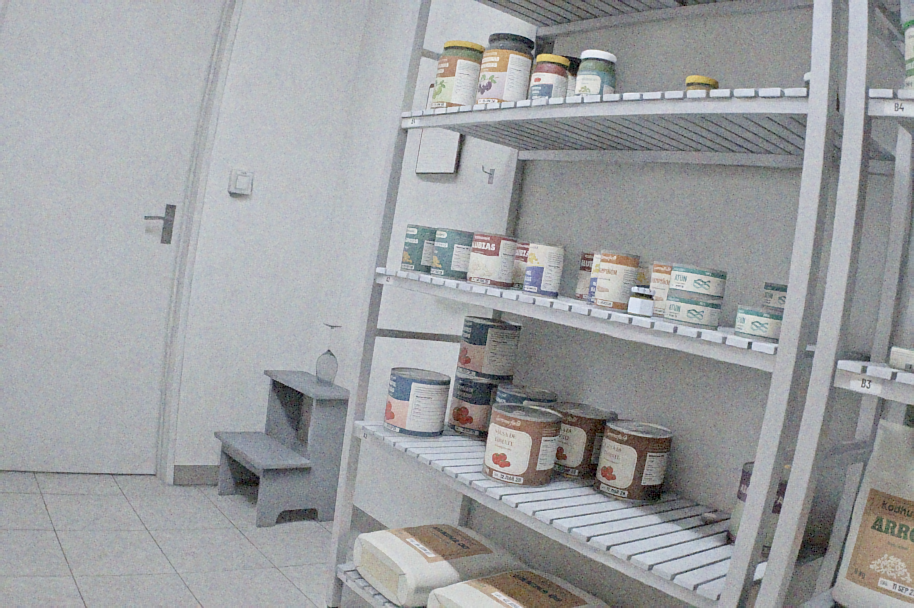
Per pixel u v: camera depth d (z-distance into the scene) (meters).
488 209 2.335
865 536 1.055
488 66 1.761
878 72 1.377
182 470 2.860
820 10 1.039
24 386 2.516
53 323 2.562
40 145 2.426
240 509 2.745
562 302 1.472
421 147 2.585
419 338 2.106
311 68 2.942
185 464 2.865
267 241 2.954
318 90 2.979
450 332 2.432
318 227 3.083
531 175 2.198
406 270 1.921
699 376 1.707
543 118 1.539
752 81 1.632
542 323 2.119
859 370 0.977
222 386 2.924
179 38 2.684
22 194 2.414
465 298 1.685
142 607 1.827
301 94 2.936
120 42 2.541
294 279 3.053
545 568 2.027
